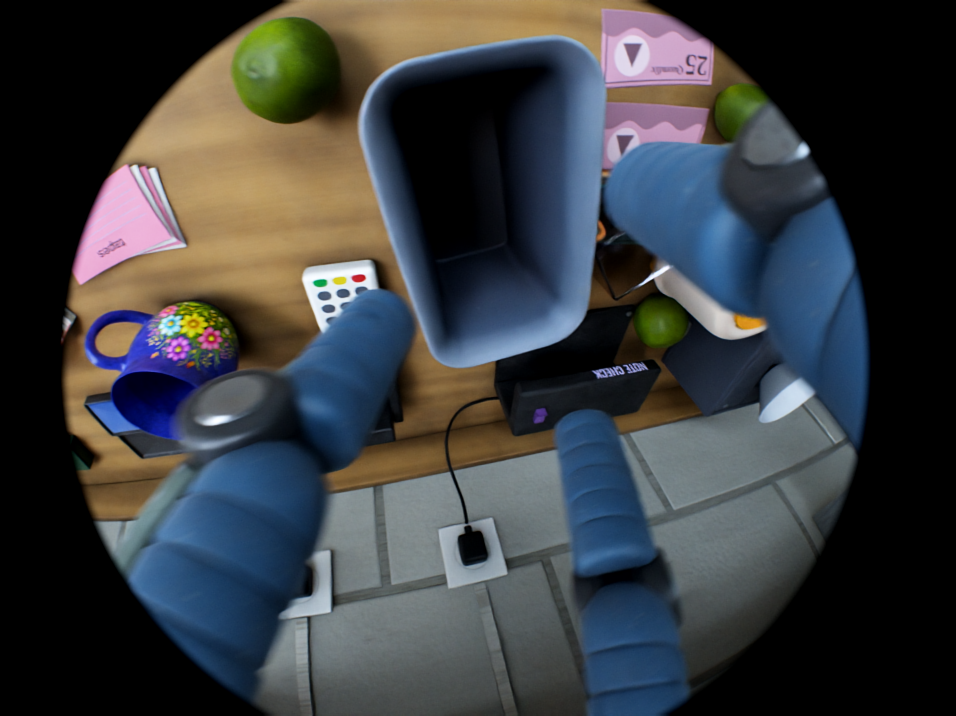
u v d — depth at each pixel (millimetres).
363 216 327
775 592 428
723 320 342
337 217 321
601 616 51
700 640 400
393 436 470
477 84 265
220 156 260
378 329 62
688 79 289
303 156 278
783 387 421
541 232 279
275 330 392
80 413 398
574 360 537
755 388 495
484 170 317
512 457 589
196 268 319
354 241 342
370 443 469
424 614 435
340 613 432
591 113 181
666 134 327
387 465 566
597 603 54
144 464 502
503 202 342
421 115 274
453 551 483
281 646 399
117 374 376
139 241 277
